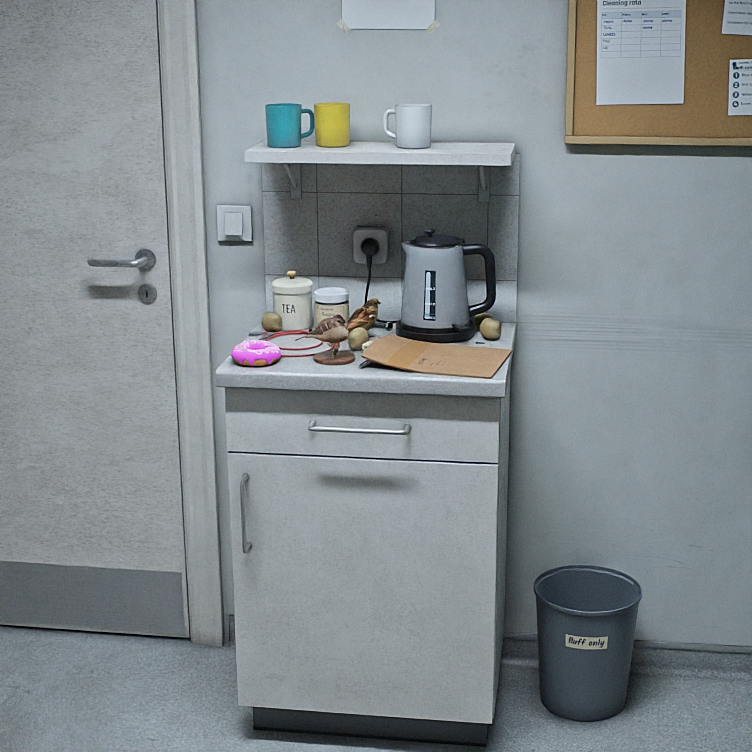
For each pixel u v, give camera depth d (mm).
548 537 3240
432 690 2885
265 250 3126
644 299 3036
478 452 2710
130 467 3351
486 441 2701
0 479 3417
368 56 2971
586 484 3186
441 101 2976
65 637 3494
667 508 3173
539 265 3050
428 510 2764
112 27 3035
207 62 3029
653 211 2976
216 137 3077
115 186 3143
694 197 2953
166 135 3081
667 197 2962
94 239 3190
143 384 3280
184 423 3281
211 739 3016
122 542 3416
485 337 2936
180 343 3221
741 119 2872
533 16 2893
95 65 3066
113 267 3203
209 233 3146
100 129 3109
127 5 3015
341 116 2889
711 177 2935
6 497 3430
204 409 3255
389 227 3066
